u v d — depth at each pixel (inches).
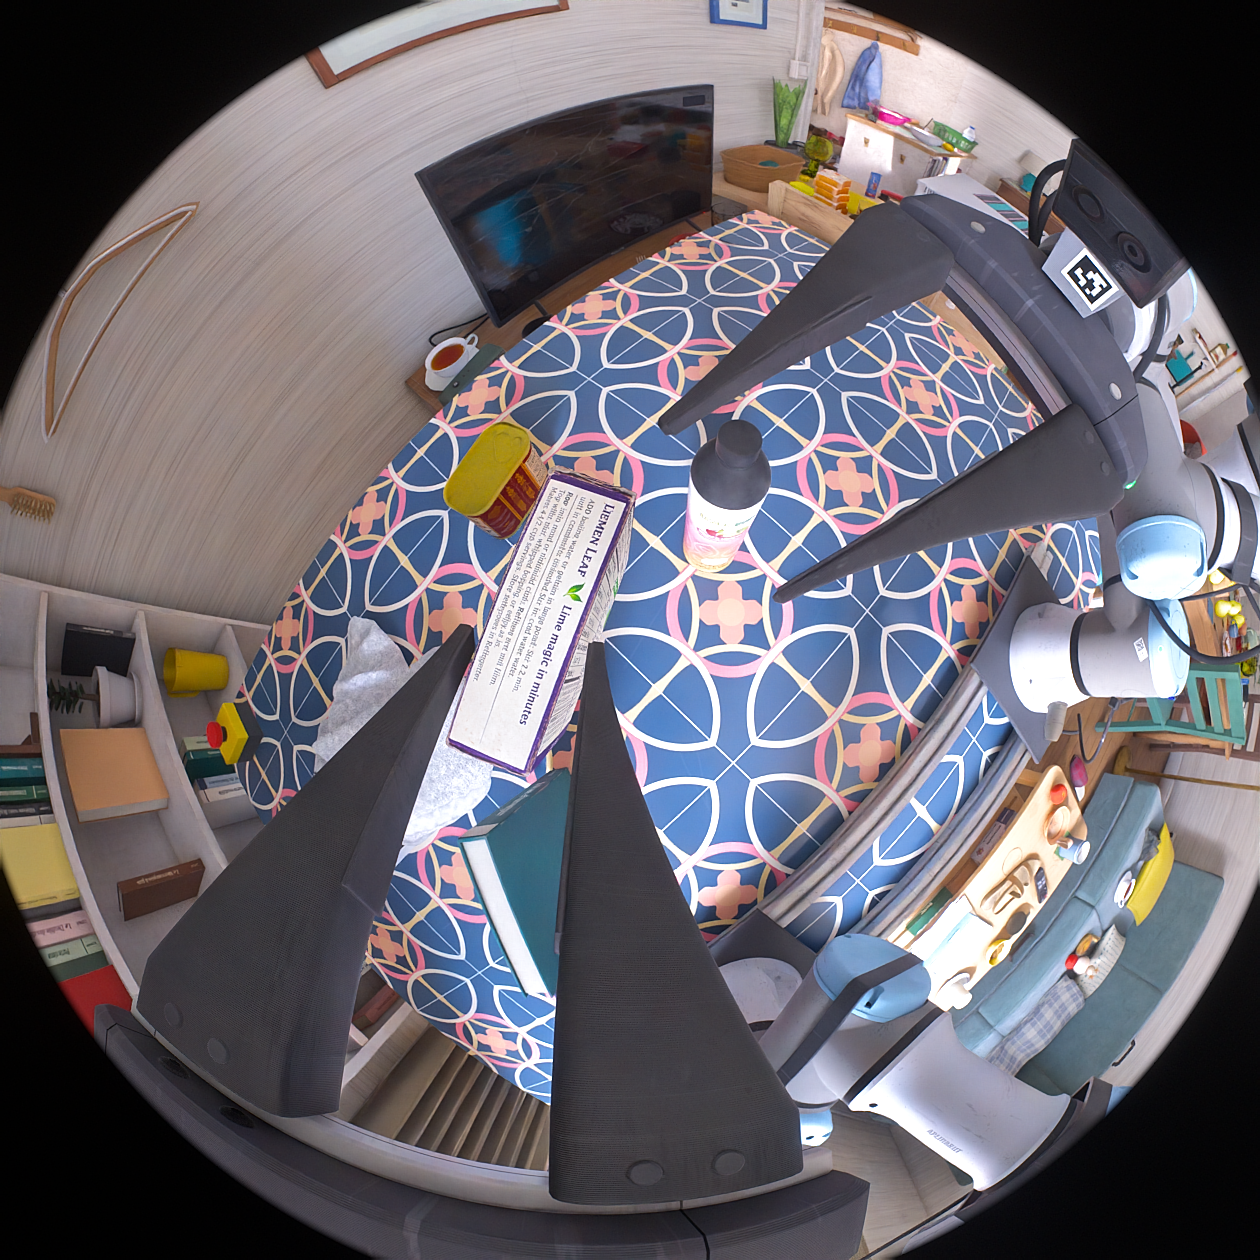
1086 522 14.25
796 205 18.21
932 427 15.77
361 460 34.43
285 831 2.04
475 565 17.09
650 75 11.53
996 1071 2.75
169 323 8.42
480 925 15.56
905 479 15.69
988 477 3.26
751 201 26.71
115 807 9.70
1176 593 3.01
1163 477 2.55
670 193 23.44
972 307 3.15
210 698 27.45
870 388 16.24
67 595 8.97
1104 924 23.61
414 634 17.08
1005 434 15.30
